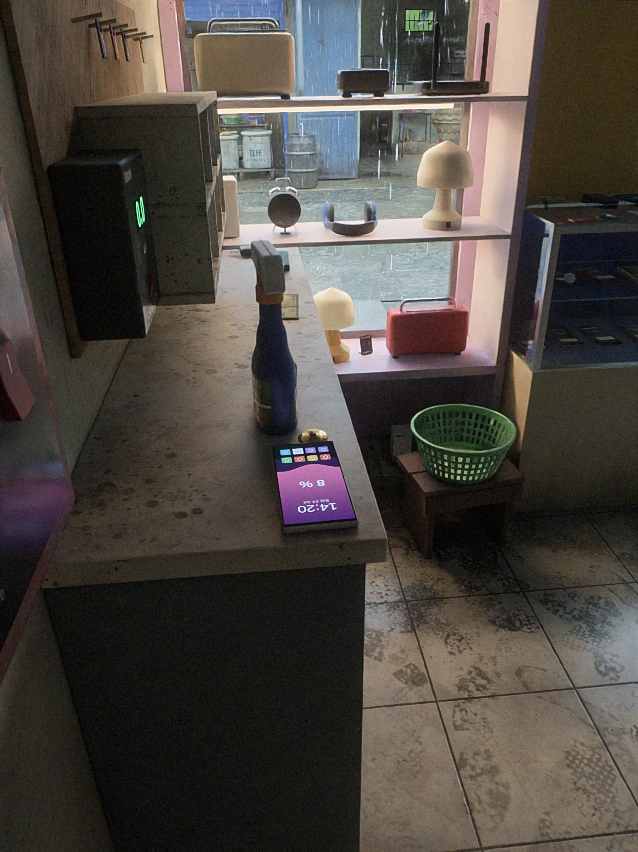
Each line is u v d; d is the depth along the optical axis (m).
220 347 1.106
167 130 0.864
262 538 0.649
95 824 0.780
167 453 0.799
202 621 0.685
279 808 0.843
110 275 0.763
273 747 0.787
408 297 4.312
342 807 0.855
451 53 13.295
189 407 0.908
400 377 2.097
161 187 0.896
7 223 0.278
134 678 0.713
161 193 0.900
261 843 0.875
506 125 1.902
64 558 0.627
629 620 1.739
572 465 2.100
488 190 2.078
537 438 2.039
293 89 1.780
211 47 1.694
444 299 2.119
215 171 1.219
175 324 1.212
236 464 0.773
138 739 0.758
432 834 1.260
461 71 13.458
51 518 0.310
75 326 0.780
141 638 0.688
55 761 0.657
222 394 0.943
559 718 1.480
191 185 0.899
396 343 2.133
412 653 1.653
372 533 0.653
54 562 0.623
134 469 0.767
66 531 0.665
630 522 2.112
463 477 1.896
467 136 2.064
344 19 8.094
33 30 0.690
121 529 0.666
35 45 0.693
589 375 1.954
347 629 0.710
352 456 0.785
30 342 0.296
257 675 0.729
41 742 0.623
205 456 0.791
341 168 8.896
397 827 1.273
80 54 0.883
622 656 1.633
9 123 0.637
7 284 0.273
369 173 9.458
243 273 1.514
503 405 2.182
